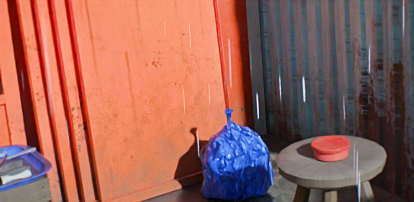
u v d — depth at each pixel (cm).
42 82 311.1
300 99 350.1
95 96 313.0
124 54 315.6
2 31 308.1
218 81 334.8
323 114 340.1
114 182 321.6
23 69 315.7
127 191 324.6
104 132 316.8
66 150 316.6
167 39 322.4
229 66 355.9
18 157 308.2
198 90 331.5
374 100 313.3
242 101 362.5
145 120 323.5
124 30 314.1
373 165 263.7
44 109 313.0
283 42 350.6
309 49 338.4
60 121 313.8
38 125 311.0
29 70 306.3
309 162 269.6
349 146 269.7
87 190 320.0
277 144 361.4
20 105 317.3
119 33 313.4
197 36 327.8
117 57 314.5
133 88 319.3
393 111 306.6
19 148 309.8
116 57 314.4
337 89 330.3
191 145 333.9
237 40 355.0
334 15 322.2
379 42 305.4
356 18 311.3
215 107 336.0
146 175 327.2
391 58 301.5
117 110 317.8
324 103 338.4
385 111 311.6
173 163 331.5
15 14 309.8
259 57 362.2
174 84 326.6
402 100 303.3
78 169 316.2
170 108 327.4
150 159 326.9
